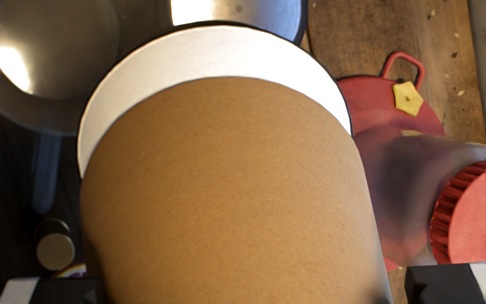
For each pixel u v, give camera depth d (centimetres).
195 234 10.9
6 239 42.0
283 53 15.3
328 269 11.0
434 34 52.3
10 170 41.2
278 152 12.5
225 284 10.2
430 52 52.5
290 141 12.8
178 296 10.2
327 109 14.7
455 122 55.0
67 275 40.6
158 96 13.4
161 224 11.2
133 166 12.4
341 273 11.1
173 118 12.8
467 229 35.8
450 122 54.8
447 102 54.2
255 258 10.6
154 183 11.9
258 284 10.3
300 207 11.7
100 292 10.9
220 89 13.3
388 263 52.4
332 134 14.1
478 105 55.5
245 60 14.4
